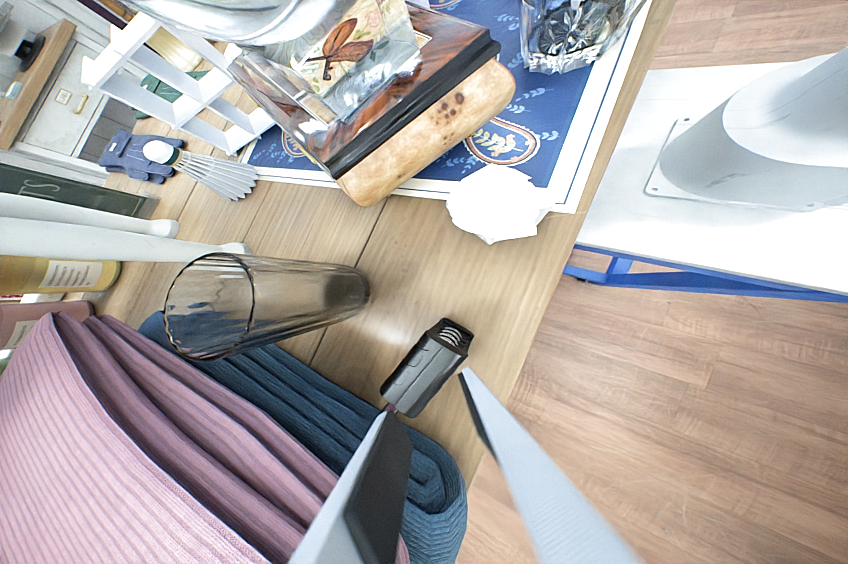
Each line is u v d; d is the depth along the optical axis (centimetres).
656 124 25.3
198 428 11.0
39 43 81.6
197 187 30.6
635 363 69.3
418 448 13.8
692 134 20.3
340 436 13.3
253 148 27.9
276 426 11.4
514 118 17.1
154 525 7.8
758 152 16.4
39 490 9.8
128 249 16.3
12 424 11.5
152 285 29.6
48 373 11.9
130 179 38.4
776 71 17.0
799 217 20.1
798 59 70.4
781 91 16.0
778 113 15.8
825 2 70.9
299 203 23.2
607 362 71.6
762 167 17.0
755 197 20.1
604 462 67.3
